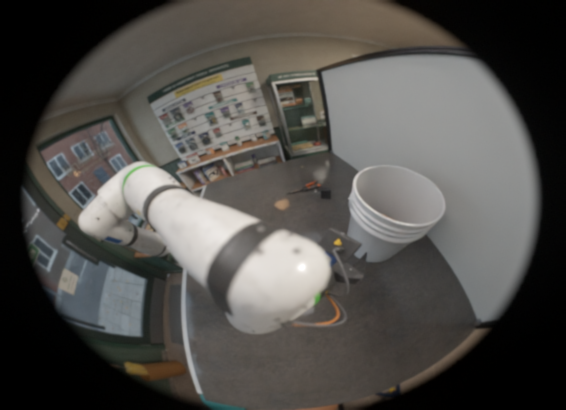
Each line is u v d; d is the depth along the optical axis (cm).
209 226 11.9
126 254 90.5
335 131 110.0
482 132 12.8
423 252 45.6
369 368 14.1
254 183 116.6
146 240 38.7
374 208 61.0
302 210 84.1
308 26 56.2
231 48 83.2
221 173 202.3
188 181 183.6
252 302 8.1
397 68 27.0
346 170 106.5
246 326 11.6
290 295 8.1
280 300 8.0
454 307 18.5
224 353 27.7
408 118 40.8
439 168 36.9
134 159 139.4
